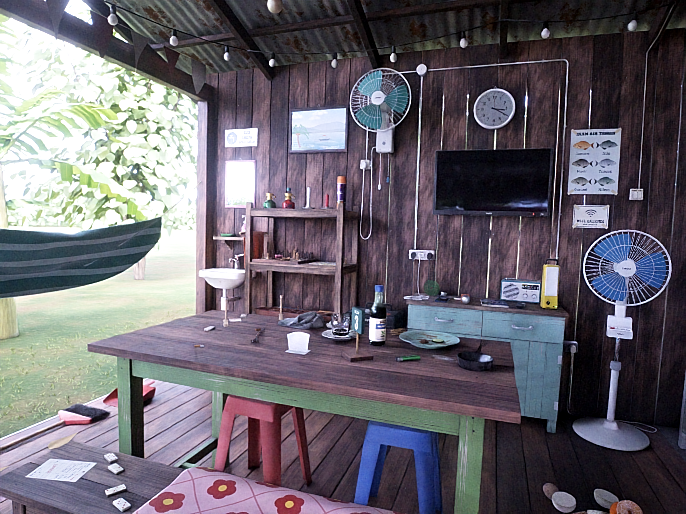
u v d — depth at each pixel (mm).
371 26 2843
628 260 2272
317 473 2019
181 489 1139
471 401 1053
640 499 1855
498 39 2824
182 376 1382
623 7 2430
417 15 2697
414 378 1209
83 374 3206
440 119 2940
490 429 2526
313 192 3285
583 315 2715
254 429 2026
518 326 2505
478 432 1075
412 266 3001
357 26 2670
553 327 2441
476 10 2603
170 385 3063
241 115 3454
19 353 3639
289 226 3370
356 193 3172
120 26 2970
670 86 2483
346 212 2892
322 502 1096
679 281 2527
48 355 3621
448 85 2908
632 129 2564
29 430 2308
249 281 3079
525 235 2804
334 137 3195
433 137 2963
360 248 3187
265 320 1901
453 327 2630
